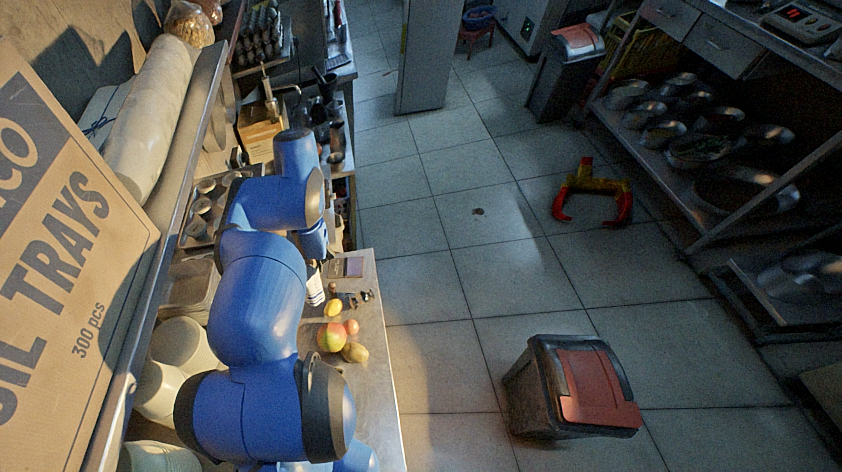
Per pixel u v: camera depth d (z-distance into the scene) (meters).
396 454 0.867
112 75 0.671
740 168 1.568
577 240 1.887
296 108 2.056
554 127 2.369
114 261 0.300
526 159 2.297
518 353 1.680
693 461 1.282
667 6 1.574
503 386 1.625
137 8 0.783
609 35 2.068
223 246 0.400
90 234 0.273
